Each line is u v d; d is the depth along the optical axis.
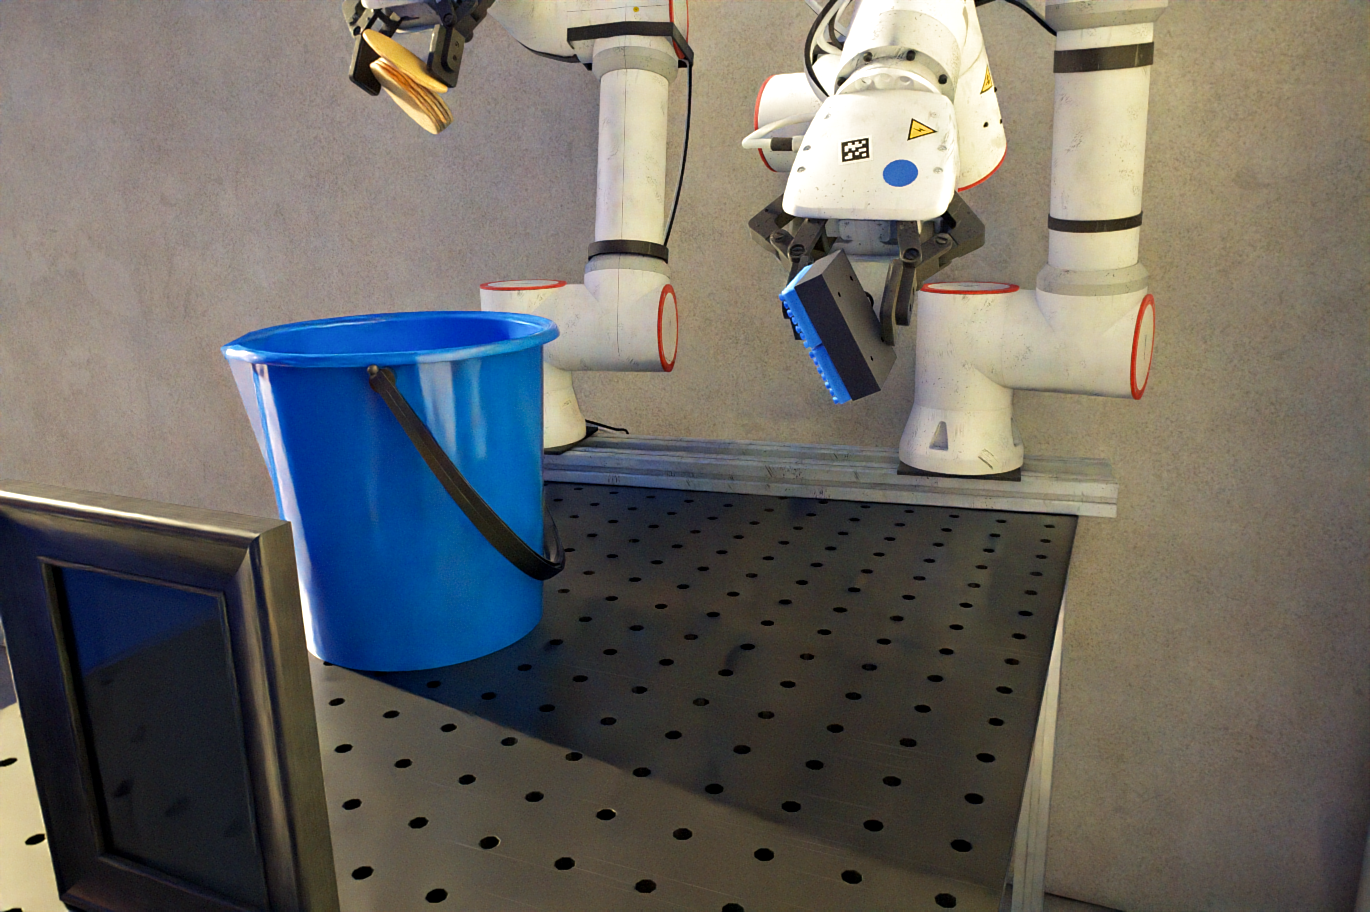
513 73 1.639
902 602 0.951
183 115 1.933
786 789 0.663
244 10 1.818
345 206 1.835
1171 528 1.409
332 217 1.852
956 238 0.590
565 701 0.783
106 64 1.979
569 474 1.355
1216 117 1.271
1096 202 1.052
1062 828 1.579
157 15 1.900
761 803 0.649
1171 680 1.459
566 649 0.870
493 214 1.717
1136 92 1.016
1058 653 1.362
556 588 1.003
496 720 0.757
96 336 2.177
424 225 1.777
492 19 1.630
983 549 1.082
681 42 1.346
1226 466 1.363
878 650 0.856
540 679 0.819
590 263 1.328
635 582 1.014
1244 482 1.359
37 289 2.216
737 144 1.521
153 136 1.976
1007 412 1.205
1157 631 1.450
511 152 1.675
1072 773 1.551
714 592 0.984
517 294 1.315
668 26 1.310
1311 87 1.225
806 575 1.022
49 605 0.515
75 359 2.222
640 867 0.591
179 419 2.138
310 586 0.839
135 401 2.178
